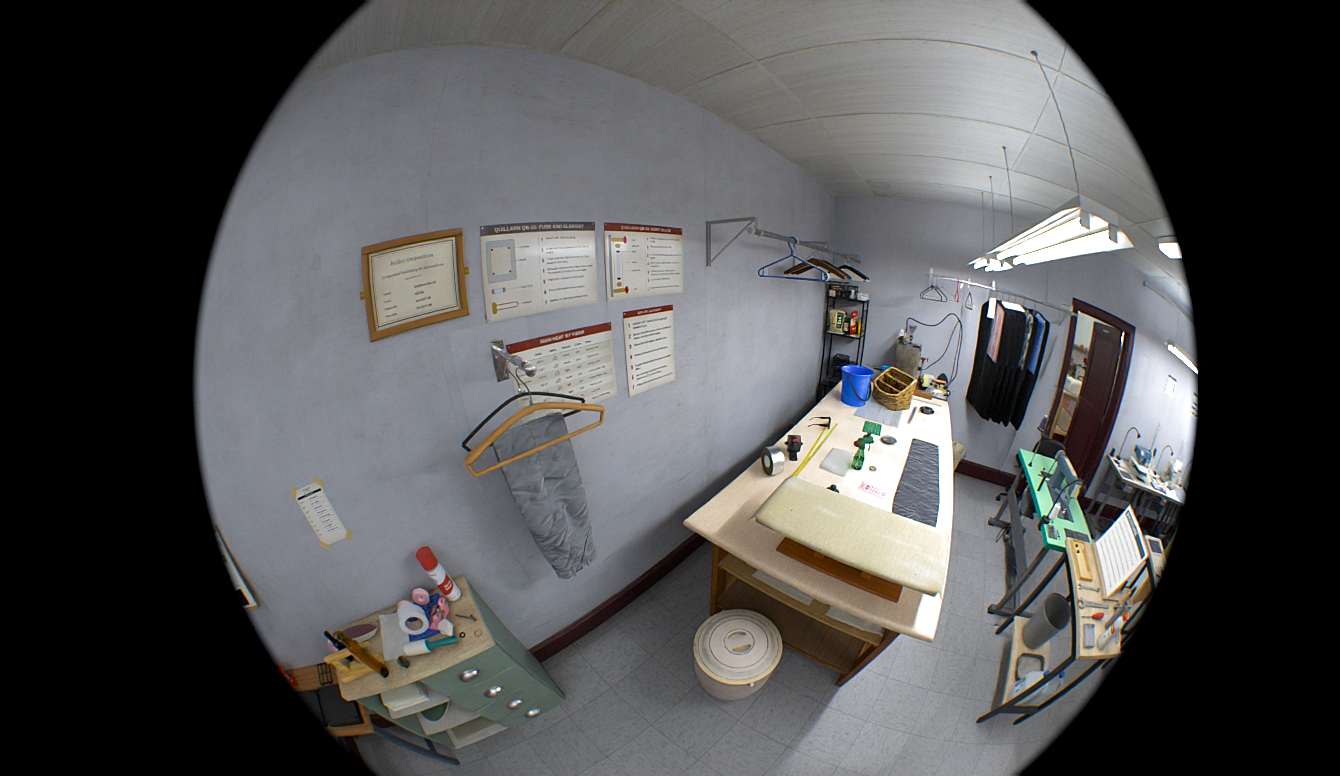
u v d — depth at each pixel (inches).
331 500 16.41
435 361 27.22
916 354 94.47
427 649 17.83
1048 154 17.87
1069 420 104.98
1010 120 17.98
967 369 90.93
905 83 24.67
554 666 44.38
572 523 36.21
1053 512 32.96
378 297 19.93
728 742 30.73
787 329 93.75
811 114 44.42
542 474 32.43
